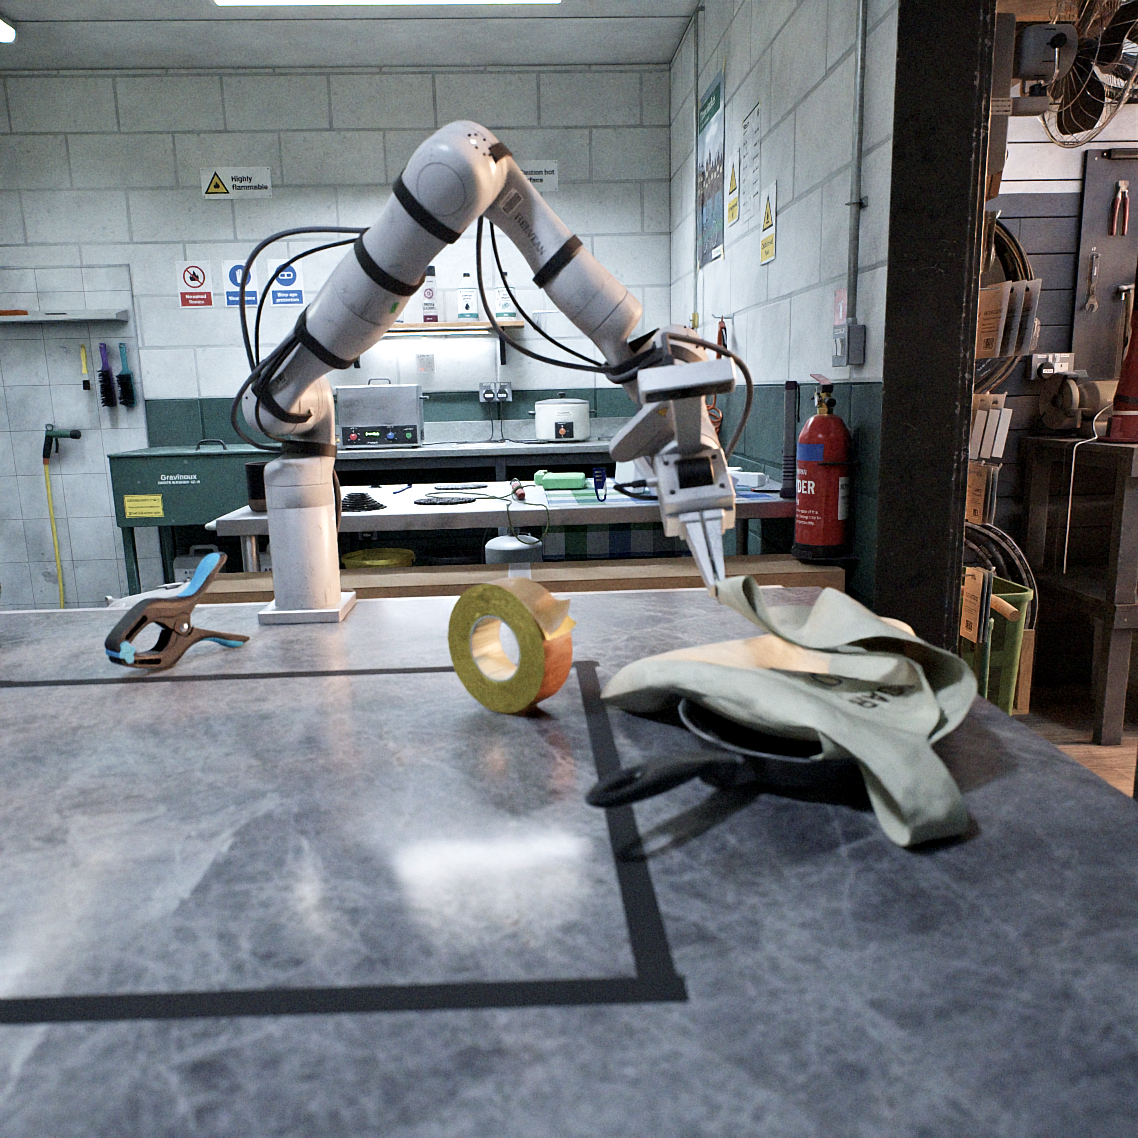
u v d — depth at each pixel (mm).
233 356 4069
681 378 851
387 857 616
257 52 3676
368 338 1105
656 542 2754
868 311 1829
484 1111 397
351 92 3886
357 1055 432
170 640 1056
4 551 4173
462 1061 427
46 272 3952
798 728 675
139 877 598
